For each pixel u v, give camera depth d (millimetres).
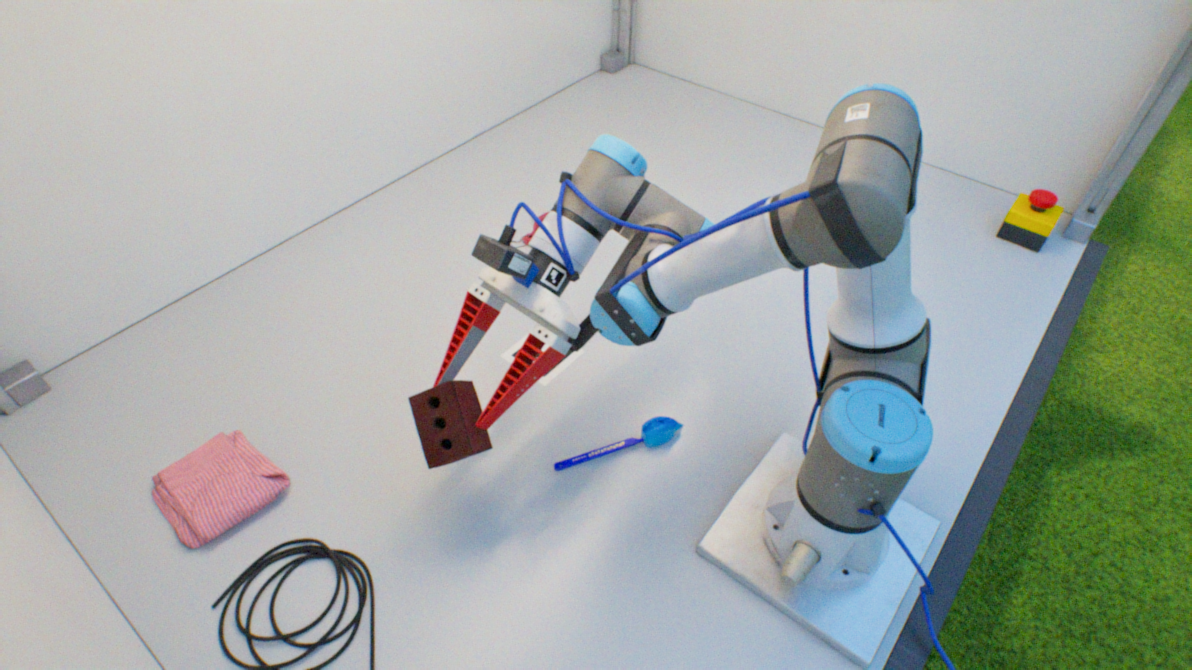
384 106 1152
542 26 1361
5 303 841
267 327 979
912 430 579
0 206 791
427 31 1150
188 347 951
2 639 314
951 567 728
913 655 664
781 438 824
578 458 813
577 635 675
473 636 674
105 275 920
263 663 651
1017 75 1115
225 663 655
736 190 1226
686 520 764
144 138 880
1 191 785
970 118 1198
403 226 1149
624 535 751
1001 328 979
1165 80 966
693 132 1371
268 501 770
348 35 1039
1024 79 1112
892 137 507
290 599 700
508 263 637
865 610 677
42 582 477
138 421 860
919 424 583
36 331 884
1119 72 1027
